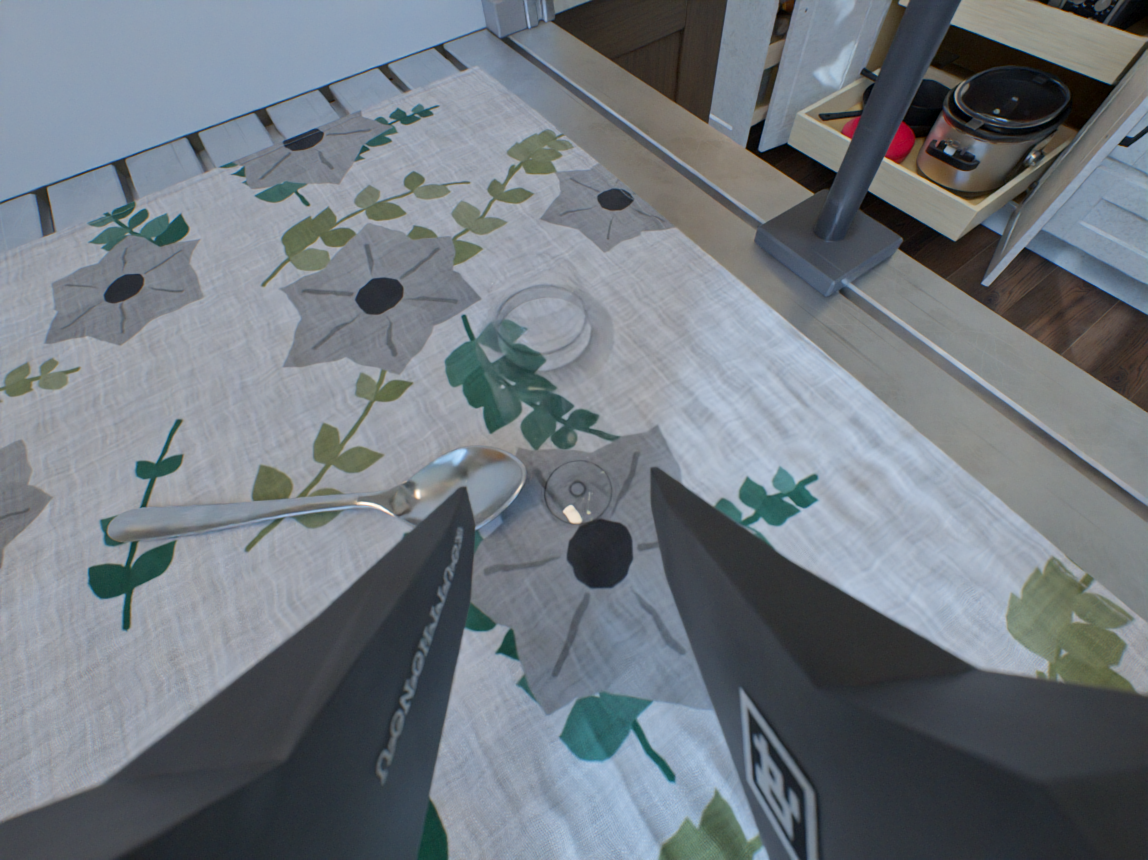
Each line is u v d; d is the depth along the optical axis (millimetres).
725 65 1490
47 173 354
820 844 51
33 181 353
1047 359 248
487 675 187
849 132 1429
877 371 249
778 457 227
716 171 335
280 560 213
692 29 700
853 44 1469
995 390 241
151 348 276
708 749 173
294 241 316
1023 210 1327
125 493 232
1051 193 1153
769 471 224
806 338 260
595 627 194
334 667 54
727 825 162
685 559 80
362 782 55
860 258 272
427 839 164
